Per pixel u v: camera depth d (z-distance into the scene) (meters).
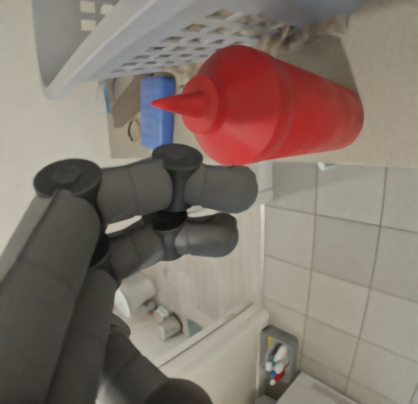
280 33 0.252
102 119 0.760
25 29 0.563
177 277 2.498
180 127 0.493
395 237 0.986
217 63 0.142
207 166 0.068
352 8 0.213
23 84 0.589
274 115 0.133
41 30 0.347
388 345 1.075
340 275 1.221
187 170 0.064
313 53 0.272
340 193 1.143
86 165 0.057
